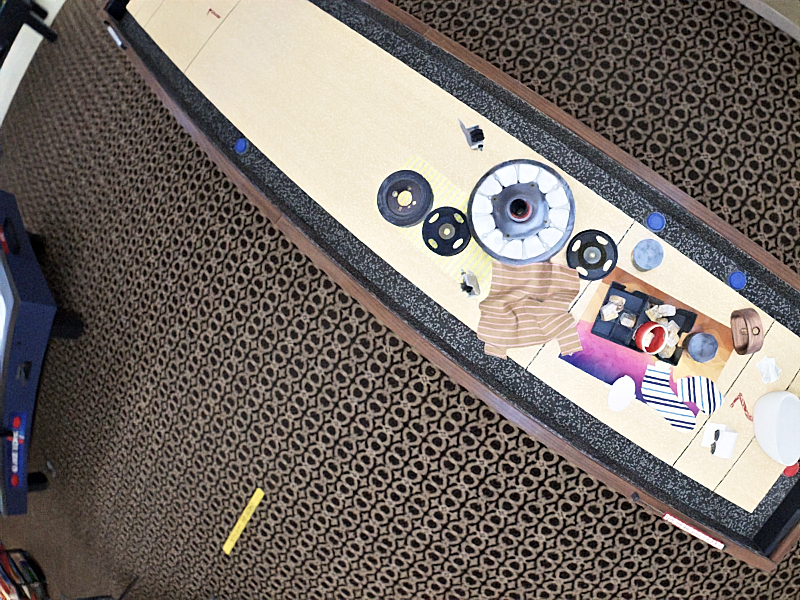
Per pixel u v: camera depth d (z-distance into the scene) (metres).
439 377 2.141
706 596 1.921
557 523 2.014
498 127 1.569
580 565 1.971
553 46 2.416
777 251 2.225
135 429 2.056
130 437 2.044
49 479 1.915
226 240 2.260
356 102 1.593
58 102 2.474
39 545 1.712
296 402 2.114
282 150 1.567
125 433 2.047
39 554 1.677
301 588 1.916
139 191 2.318
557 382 1.429
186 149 2.357
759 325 1.304
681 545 1.982
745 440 1.387
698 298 1.468
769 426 1.232
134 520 1.930
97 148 2.381
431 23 2.452
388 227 1.516
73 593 1.646
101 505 1.926
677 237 1.592
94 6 2.630
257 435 2.079
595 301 1.470
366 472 2.056
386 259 1.498
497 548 1.989
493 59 2.407
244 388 2.123
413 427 2.099
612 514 2.019
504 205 1.445
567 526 2.010
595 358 1.440
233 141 1.674
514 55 2.409
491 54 2.412
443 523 2.013
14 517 1.722
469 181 1.539
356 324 2.184
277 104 1.599
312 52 1.633
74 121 2.431
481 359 1.530
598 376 1.430
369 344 2.168
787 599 1.895
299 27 1.656
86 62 2.522
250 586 1.898
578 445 1.377
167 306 2.196
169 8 1.711
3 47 1.940
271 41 1.649
